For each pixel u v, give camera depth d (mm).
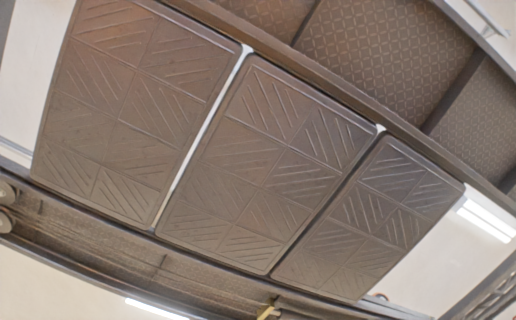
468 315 1815
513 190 1502
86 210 1334
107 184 1249
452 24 1103
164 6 958
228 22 988
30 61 2294
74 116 1109
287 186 1284
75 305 3694
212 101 1110
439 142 1342
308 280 1554
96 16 952
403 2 1067
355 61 1168
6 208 1367
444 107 1209
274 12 1079
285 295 1597
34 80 2368
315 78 1119
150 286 1691
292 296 1603
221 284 1694
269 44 1025
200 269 1634
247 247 1429
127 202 1289
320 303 1646
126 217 1325
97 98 1084
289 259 1474
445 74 1197
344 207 1344
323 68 1068
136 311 3741
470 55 1161
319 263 1499
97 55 1014
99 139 1157
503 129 1325
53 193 1299
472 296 1744
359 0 1064
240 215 1339
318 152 1219
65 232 1498
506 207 1457
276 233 1397
